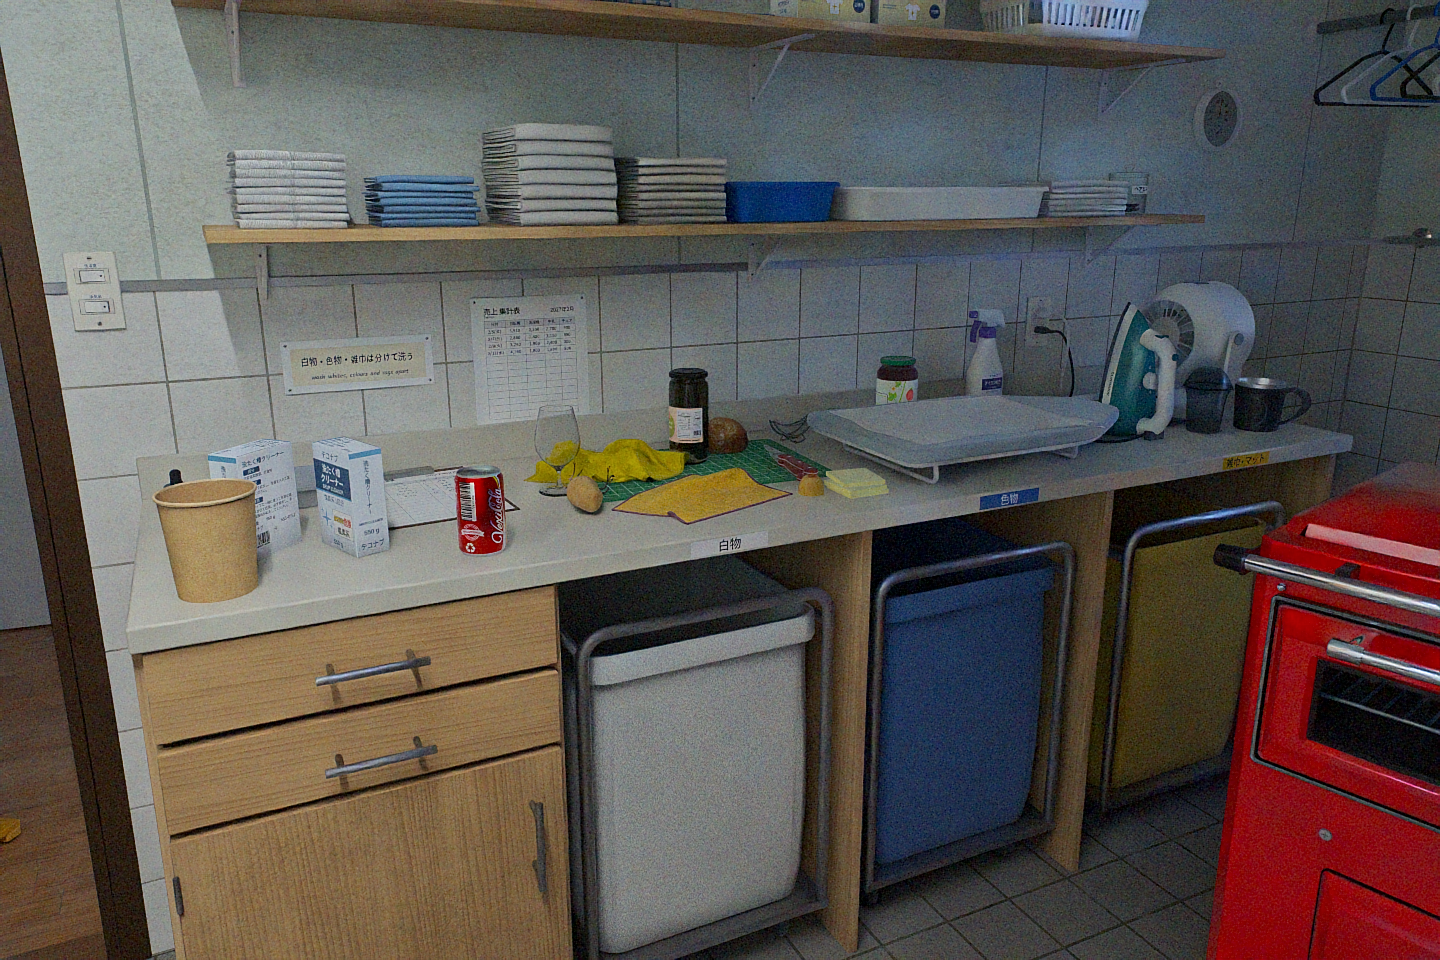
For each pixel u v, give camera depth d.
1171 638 2.207
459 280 1.894
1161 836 2.286
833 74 2.136
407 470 1.872
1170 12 2.489
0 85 1.543
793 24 1.794
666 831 1.740
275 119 1.711
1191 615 2.220
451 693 1.444
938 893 2.098
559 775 1.547
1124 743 2.218
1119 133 2.506
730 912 1.855
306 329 1.804
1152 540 2.544
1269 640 1.586
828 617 1.761
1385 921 1.534
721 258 2.120
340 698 1.373
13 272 1.600
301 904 1.416
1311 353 3.010
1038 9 2.322
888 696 1.900
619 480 1.823
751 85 2.054
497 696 1.472
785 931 1.951
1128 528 2.607
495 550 1.473
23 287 1.610
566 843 1.606
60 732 2.727
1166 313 2.324
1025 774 2.106
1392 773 1.482
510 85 1.861
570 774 1.747
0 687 2.974
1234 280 2.799
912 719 1.930
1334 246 2.944
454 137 1.839
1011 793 2.098
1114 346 2.183
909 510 1.716
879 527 1.696
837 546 1.798
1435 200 2.838
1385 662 1.403
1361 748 1.567
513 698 1.484
